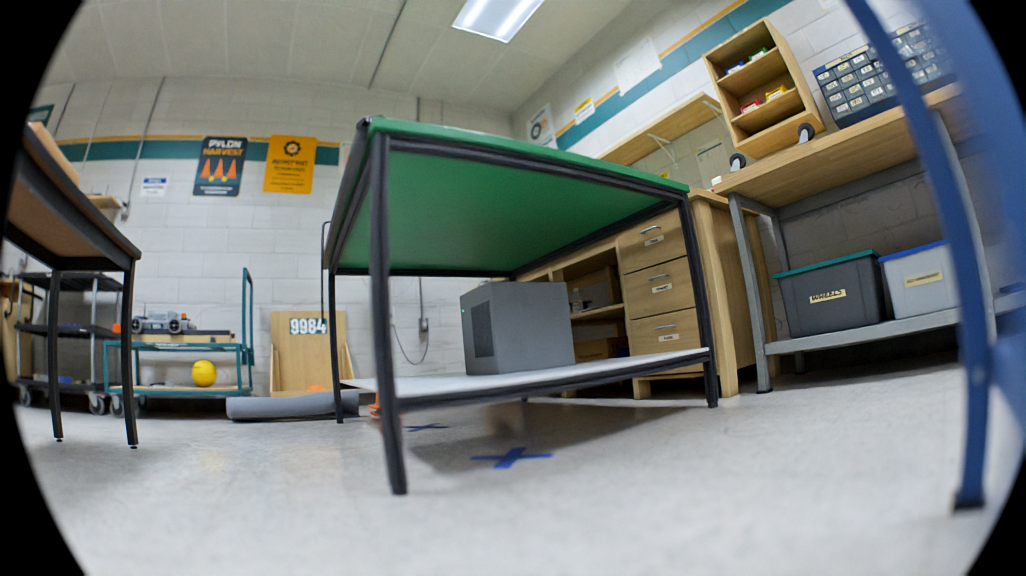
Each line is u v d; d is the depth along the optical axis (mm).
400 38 2855
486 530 570
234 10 2013
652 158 2620
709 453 818
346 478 884
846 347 1523
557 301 1528
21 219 479
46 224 578
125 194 2068
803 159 1240
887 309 1347
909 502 306
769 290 1889
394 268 2242
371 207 879
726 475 651
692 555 396
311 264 2905
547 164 1162
